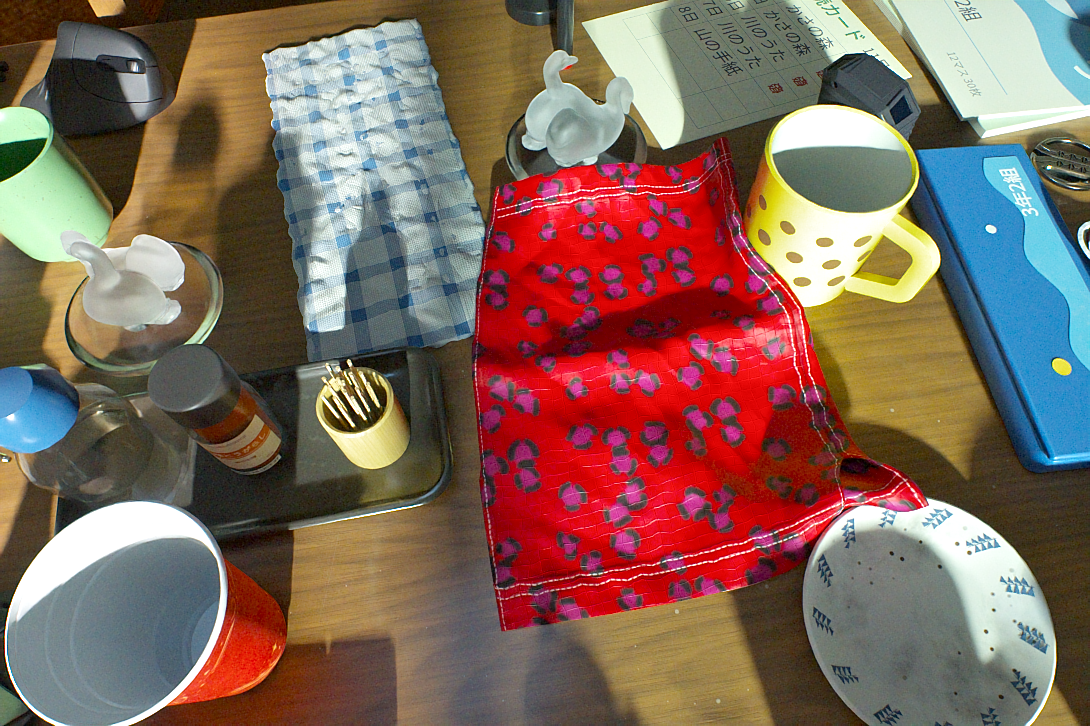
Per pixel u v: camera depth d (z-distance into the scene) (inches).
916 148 19.04
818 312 16.60
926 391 15.60
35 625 9.77
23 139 16.43
